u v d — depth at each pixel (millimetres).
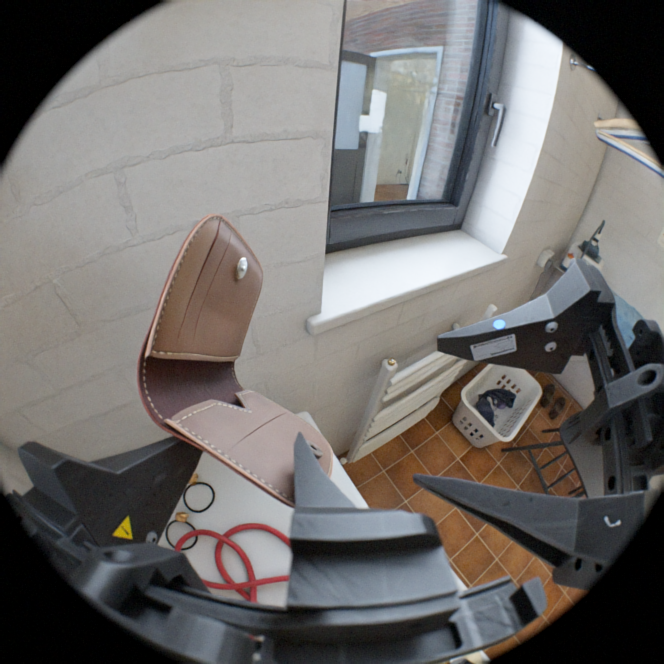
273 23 130
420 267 590
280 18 128
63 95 80
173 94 143
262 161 235
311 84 196
